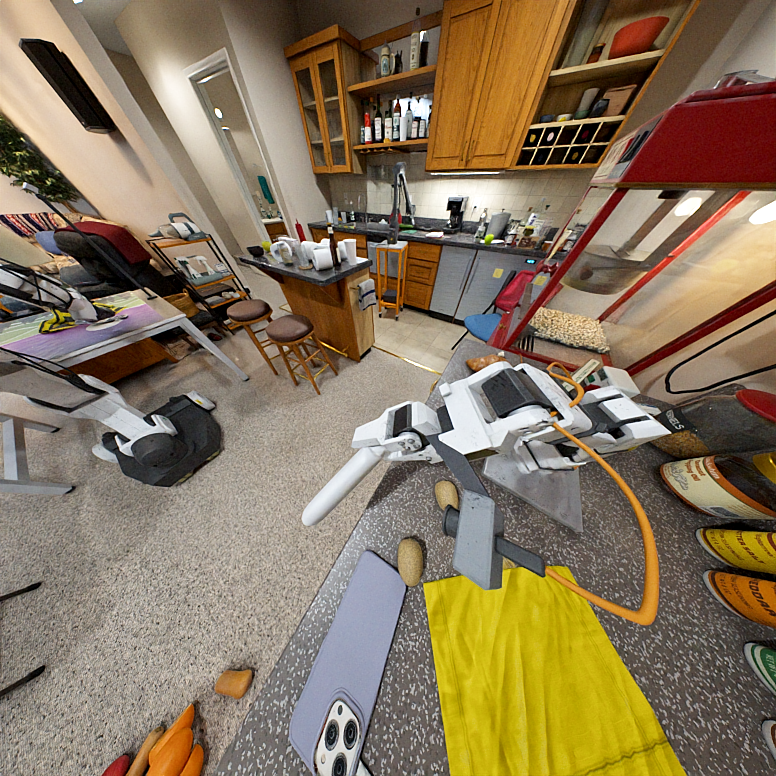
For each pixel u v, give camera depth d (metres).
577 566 0.263
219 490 1.088
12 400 1.539
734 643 0.219
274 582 0.838
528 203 1.674
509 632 0.223
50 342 0.930
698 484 0.290
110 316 0.994
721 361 0.426
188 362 1.864
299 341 1.153
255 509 1.025
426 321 2.419
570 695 0.196
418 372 1.767
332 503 0.177
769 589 0.211
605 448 0.176
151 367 1.813
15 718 0.627
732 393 0.372
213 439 1.190
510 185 1.660
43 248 2.941
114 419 0.962
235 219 2.921
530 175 1.563
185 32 1.561
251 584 0.834
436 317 2.440
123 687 0.665
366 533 0.288
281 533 0.955
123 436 0.974
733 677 0.204
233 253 3.997
